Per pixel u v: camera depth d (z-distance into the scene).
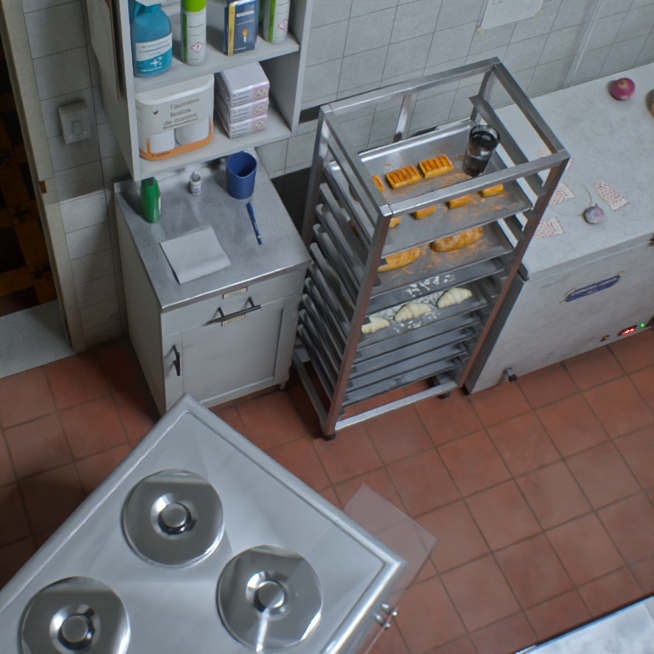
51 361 3.739
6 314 3.846
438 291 2.919
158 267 2.908
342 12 2.817
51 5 2.413
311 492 2.537
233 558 2.444
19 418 3.610
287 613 2.356
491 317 3.180
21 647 2.319
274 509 2.514
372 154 2.822
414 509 3.460
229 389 3.501
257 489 2.542
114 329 3.723
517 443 3.604
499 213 2.728
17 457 3.529
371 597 2.395
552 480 3.530
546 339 3.483
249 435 3.596
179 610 2.373
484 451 3.584
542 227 3.068
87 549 2.448
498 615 3.270
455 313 3.134
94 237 3.221
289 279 3.022
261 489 2.542
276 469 2.566
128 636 2.328
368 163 2.813
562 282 3.129
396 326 3.103
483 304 3.148
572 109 3.339
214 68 2.417
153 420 3.619
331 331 3.207
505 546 3.397
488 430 3.629
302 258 2.937
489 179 2.490
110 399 3.660
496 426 3.638
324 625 2.363
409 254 2.840
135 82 2.383
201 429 2.628
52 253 3.278
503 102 3.490
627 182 3.174
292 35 2.482
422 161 2.793
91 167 2.942
